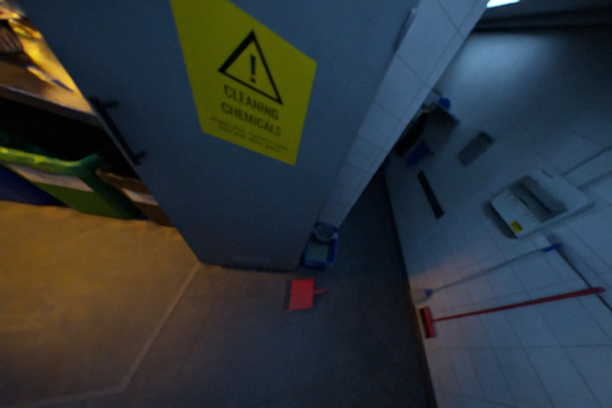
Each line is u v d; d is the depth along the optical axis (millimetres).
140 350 718
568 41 1063
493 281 1132
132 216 944
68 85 478
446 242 1572
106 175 669
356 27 290
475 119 1618
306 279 1329
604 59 888
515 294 1003
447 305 1391
